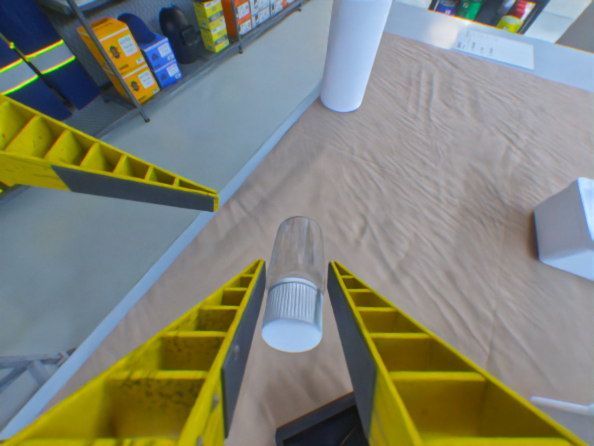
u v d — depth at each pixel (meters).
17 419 0.225
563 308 0.298
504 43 0.646
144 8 1.705
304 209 0.354
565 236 0.299
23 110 0.114
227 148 1.559
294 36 2.343
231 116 1.717
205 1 1.671
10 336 0.982
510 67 0.586
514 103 0.510
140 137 1.574
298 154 0.409
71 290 1.081
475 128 0.464
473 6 1.368
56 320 1.018
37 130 0.113
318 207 0.357
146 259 1.168
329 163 0.402
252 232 0.332
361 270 0.311
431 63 0.576
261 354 0.259
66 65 1.294
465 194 0.381
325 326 0.276
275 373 0.251
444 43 0.633
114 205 1.310
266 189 0.369
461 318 0.287
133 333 0.264
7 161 0.104
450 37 0.651
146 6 1.710
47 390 0.237
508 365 0.264
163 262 0.306
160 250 1.194
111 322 0.269
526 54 0.620
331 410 0.218
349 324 0.076
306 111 0.467
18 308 1.035
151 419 0.051
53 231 1.219
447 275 0.313
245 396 0.240
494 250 0.334
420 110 0.484
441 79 0.543
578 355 0.272
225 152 1.541
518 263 0.325
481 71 0.569
